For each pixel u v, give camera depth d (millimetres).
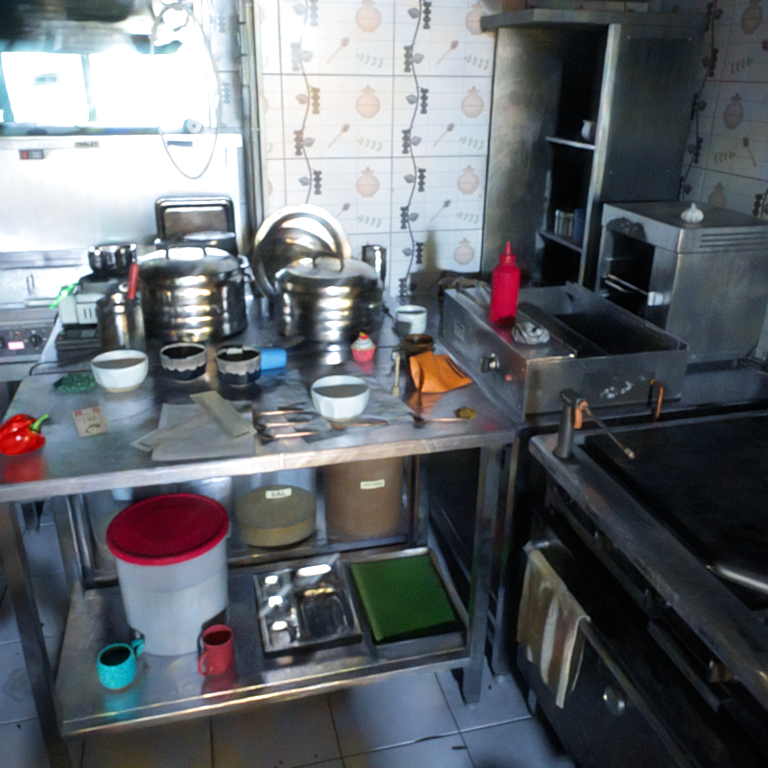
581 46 2602
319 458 1627
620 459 1660
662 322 2096
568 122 2699
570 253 2909
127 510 2060
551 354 1815
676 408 1927
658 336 1964
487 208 2748
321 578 2268
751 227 2023
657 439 1752
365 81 2504
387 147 2609
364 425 1722
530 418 1847
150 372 2011
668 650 1330
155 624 1961
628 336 2151
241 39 2419
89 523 2925
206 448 1615
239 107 3101
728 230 2008
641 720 1426
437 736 2016
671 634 1349
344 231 2642
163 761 1933
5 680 2178
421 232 2763
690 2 2434
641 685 1417
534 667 1904
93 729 1786
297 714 2078
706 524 1427
